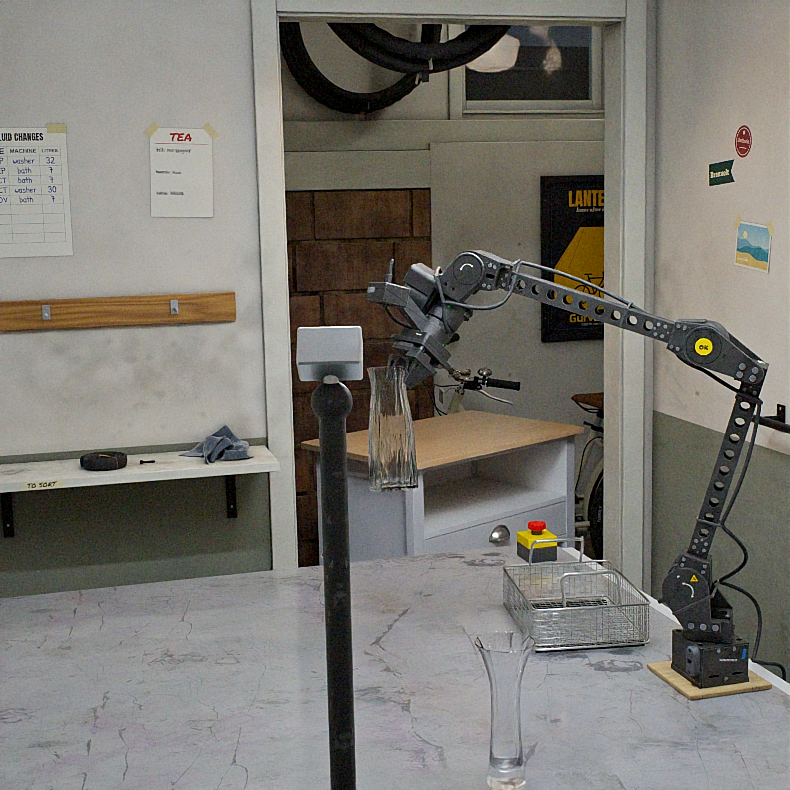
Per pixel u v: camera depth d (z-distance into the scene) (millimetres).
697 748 1786
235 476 3138
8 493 2993
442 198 5060
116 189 2966
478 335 5183
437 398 5175
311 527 5114
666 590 2000
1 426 2973
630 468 3411
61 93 2903
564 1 3177
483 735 1845
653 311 3378
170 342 3050
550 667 2106
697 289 3140
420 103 5070
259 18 2984
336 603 836
